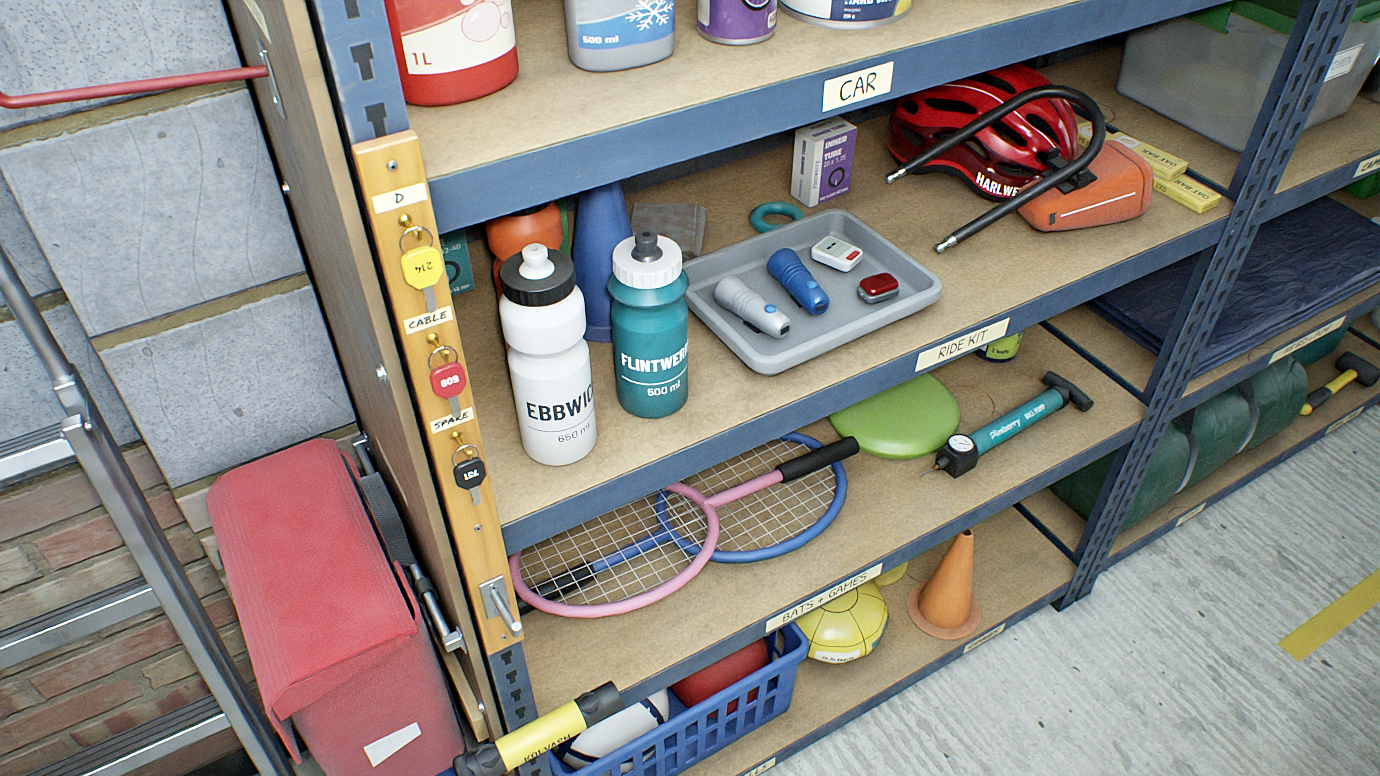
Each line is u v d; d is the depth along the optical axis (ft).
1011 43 2.784
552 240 3.091
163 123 2.819
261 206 3.125
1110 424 4.958
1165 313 5.390
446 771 4.196
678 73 2.469
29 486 3.651
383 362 2.353
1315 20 3.541
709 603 4.182
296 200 2.948
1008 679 5.791
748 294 3.498
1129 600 6.192
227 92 2.862
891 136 4.396
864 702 5.339
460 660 3.711
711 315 3.452
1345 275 5.641
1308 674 5.781
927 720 5.603
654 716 4.745
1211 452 6.080
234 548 3.368
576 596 4.211
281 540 3.347
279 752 4.353
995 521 6.259
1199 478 6.226
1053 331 5.548
